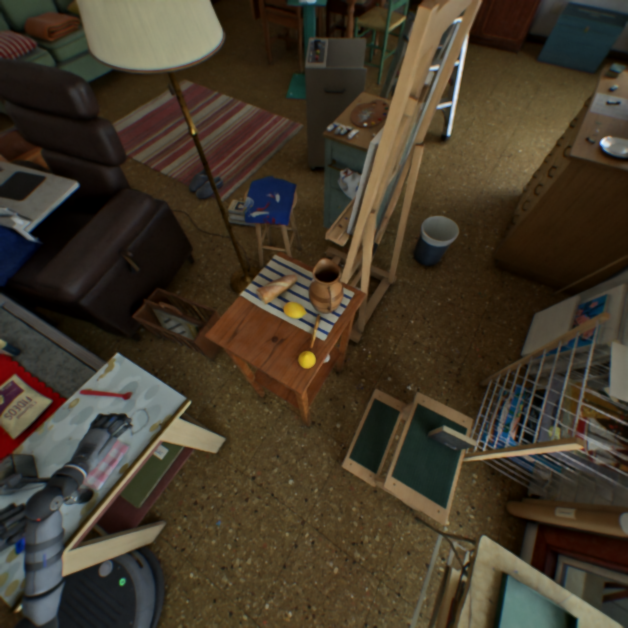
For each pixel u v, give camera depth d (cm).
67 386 118.9
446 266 220.4
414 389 177.1
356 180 174.5
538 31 366.6
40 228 177.5
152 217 173.5
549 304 203.9
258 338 99.9
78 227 177.5
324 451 161.5
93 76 320.5
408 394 175.7
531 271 207.9
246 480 155.7
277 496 152.2
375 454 140.3
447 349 189.1
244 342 99.3
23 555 87.3
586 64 336.0
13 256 164.3
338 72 208.4
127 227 157.6
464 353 187.7
